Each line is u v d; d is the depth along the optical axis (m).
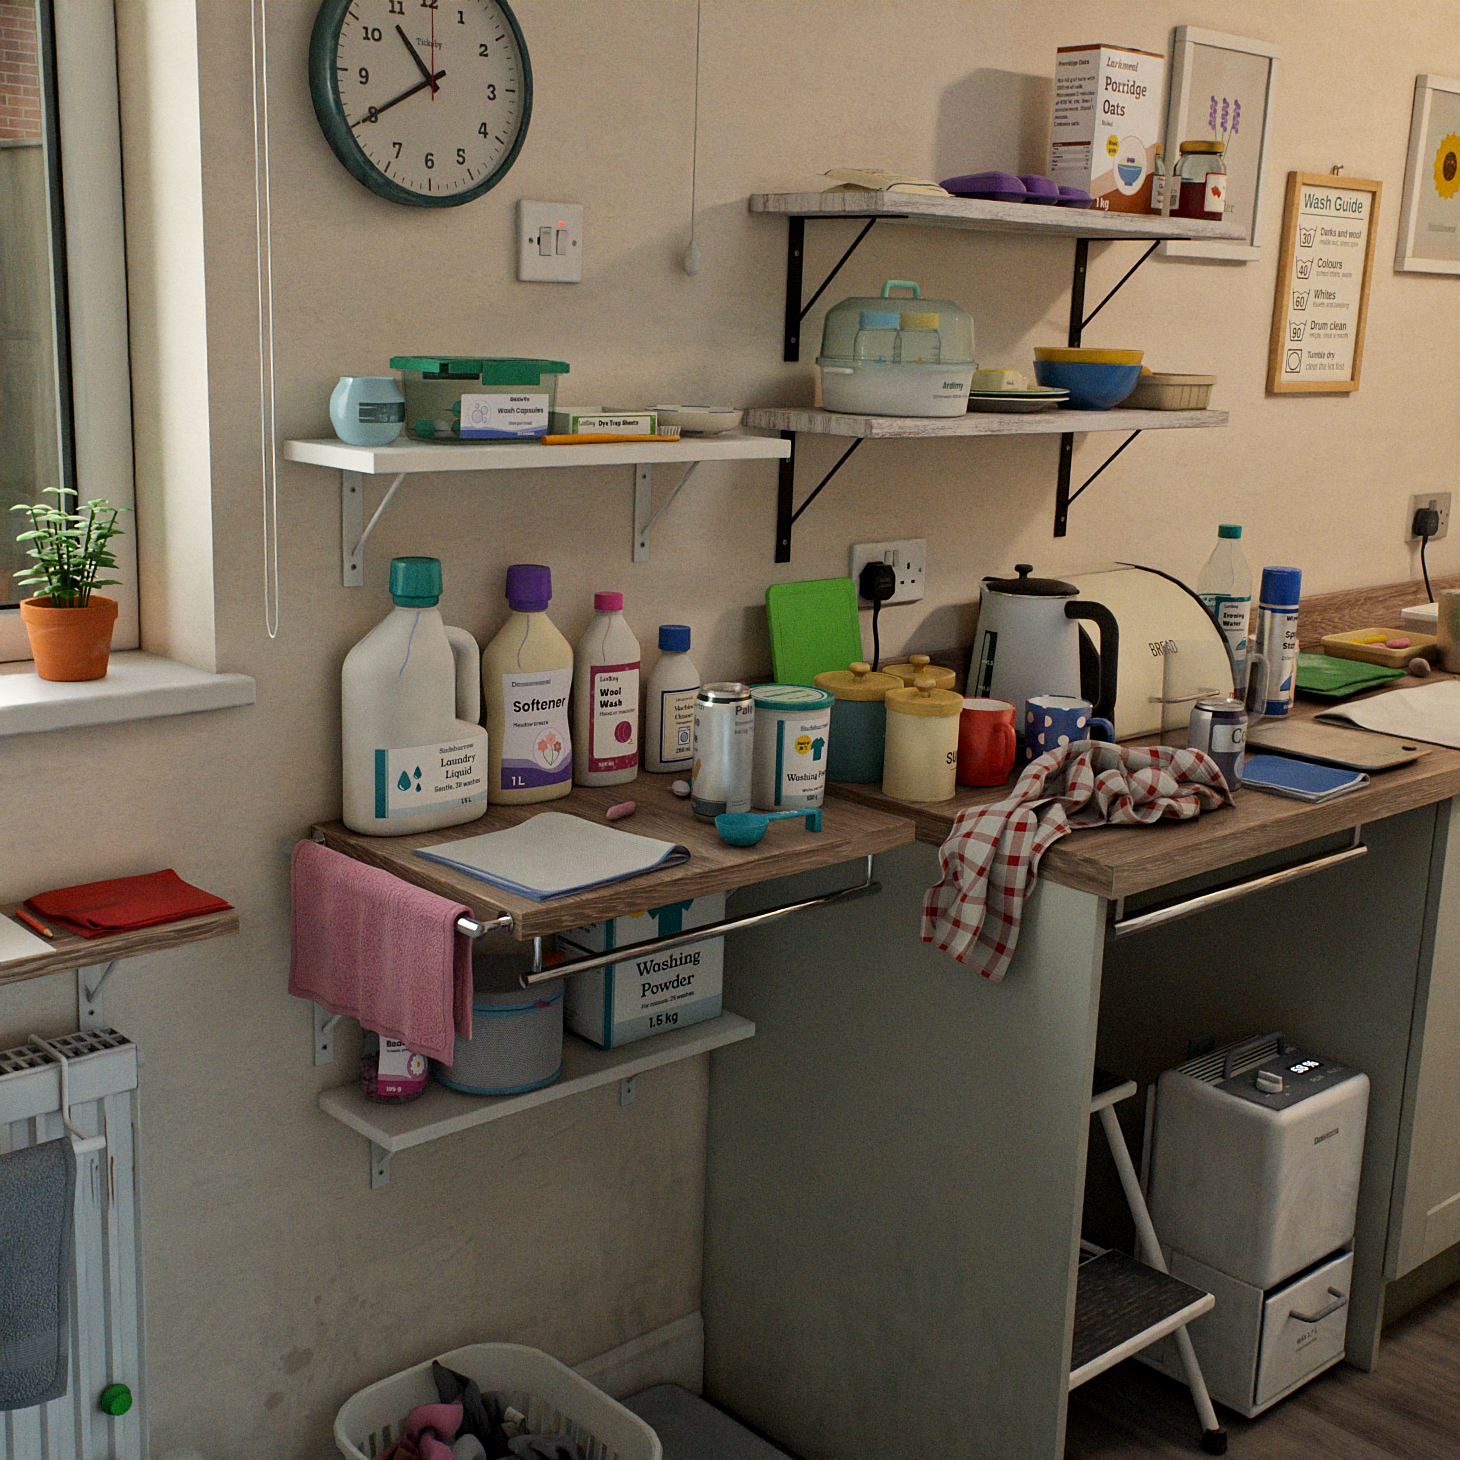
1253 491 3.161
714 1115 2.525
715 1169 2.538
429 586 1.974
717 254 2.270
